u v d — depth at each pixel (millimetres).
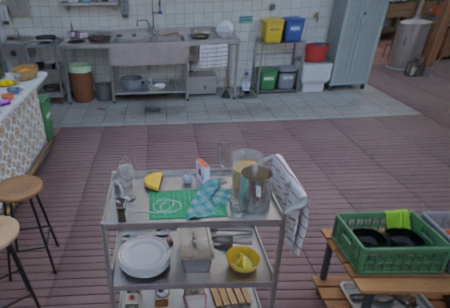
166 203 1797
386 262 1874
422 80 6412
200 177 1969
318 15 6032
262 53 5858
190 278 1868
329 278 2397
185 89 5947
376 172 3806
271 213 1709
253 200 1672
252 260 1946
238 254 1983
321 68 5925
